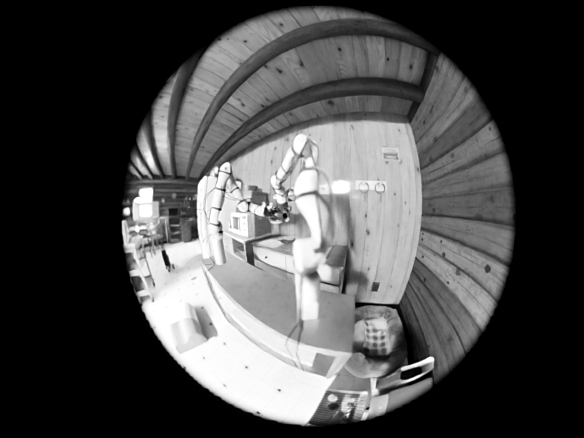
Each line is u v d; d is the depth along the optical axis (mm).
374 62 230
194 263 1183
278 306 363
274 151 1345
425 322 301
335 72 429
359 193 998
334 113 994
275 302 383
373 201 954
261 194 1266
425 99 270
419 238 781
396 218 880
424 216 724
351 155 995
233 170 1810
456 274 220
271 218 786
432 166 533
